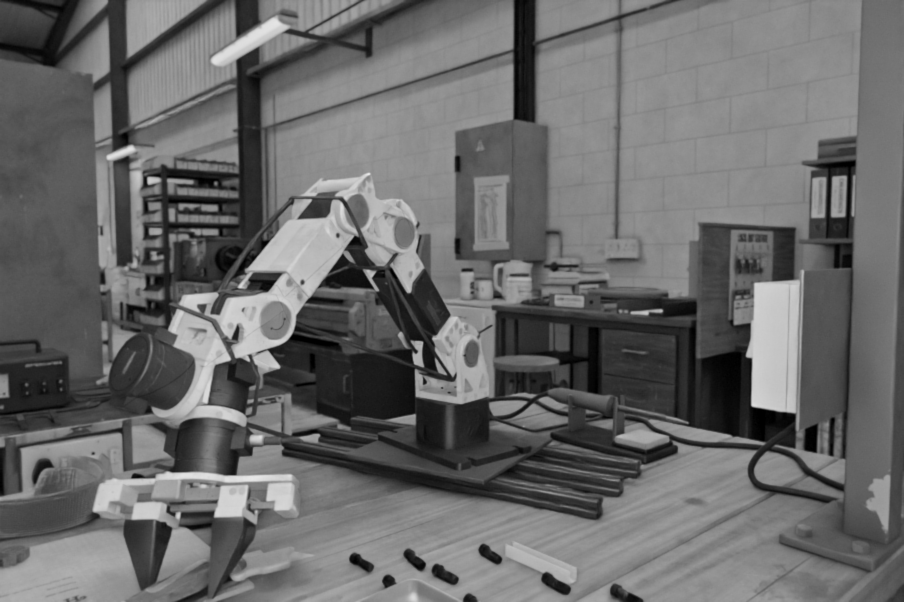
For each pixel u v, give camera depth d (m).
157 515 0.556
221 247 6.443
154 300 8.034
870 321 0.639
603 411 0.993
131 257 11.889
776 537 0.678
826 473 0.875
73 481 0.788
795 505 0.764
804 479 0.852
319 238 0.676
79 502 0.710
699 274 2.856
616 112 4.228
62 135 2.400
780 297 0.608
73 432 1.765
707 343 2.909
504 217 4.533
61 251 2.415
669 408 2.986
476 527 0.704
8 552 0.615
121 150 10.744
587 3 4.377
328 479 0.855
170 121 10.192
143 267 8.063
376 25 6.129
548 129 4.667
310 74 7.042
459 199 4.865
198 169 7.900
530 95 4.706
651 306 3.382
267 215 7.846
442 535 0.684
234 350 0.597
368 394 4.471
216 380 0.610
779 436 0.794
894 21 0.614
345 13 6.554
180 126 9.891
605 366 3.235
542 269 4.763
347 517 0.732
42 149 2.363
